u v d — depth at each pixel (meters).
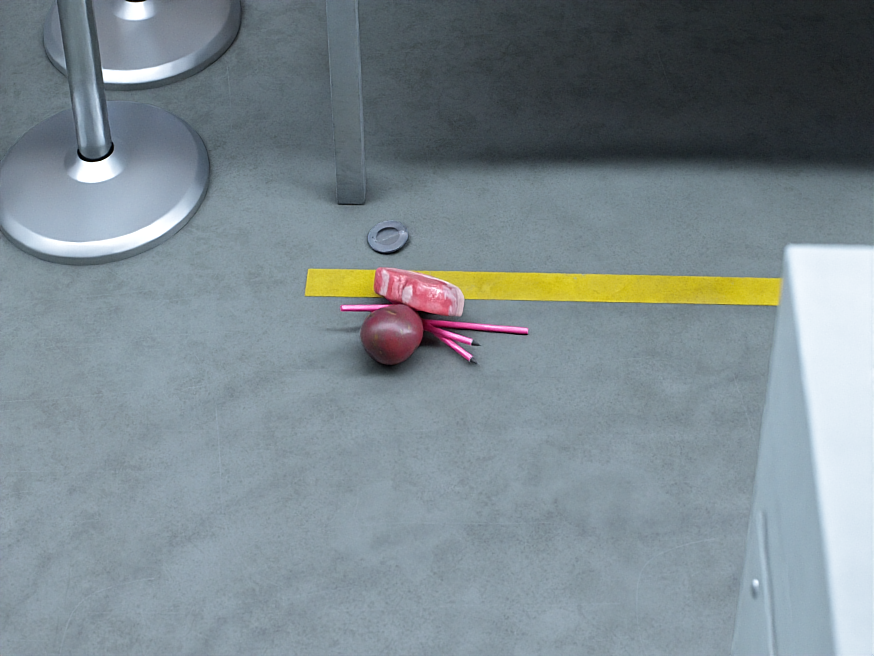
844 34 2.909
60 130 2.723
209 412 2.368
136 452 2.323
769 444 1.108
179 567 2.195
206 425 2.353
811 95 2.799
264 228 2.610
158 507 2.260
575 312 2.480
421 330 2.403
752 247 2.562
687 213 2.614
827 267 1.038
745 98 2.795
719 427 2.332
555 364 2.414
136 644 2.117
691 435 2.323
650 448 2.310
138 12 2.900
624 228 2.594
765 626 1.077
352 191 2.624
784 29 2.919
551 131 2.746
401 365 2.419
